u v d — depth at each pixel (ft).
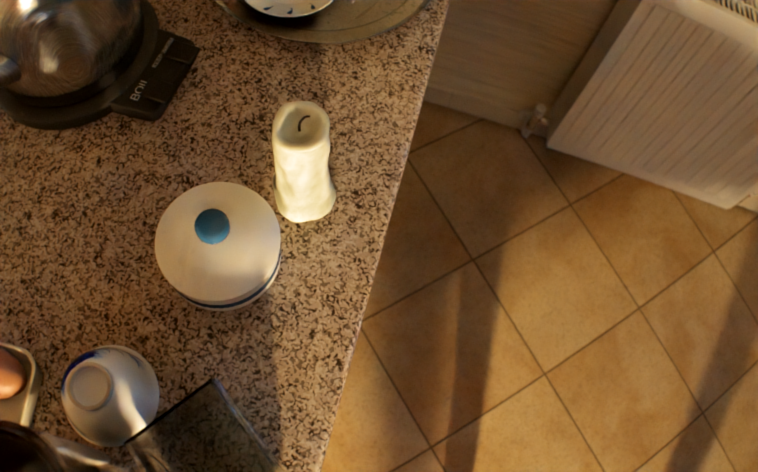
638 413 4.666
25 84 1.582
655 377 4.794
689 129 4.196
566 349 4.801
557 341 4.818
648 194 5.439
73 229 1.671
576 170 5.431
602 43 3.926
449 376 4.621
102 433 1.396
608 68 3.908
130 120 1.819
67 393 1.341
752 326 5.074
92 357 1.412
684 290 5.120
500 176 5.310
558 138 4.789
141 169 1.763
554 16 4.190
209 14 2.001
